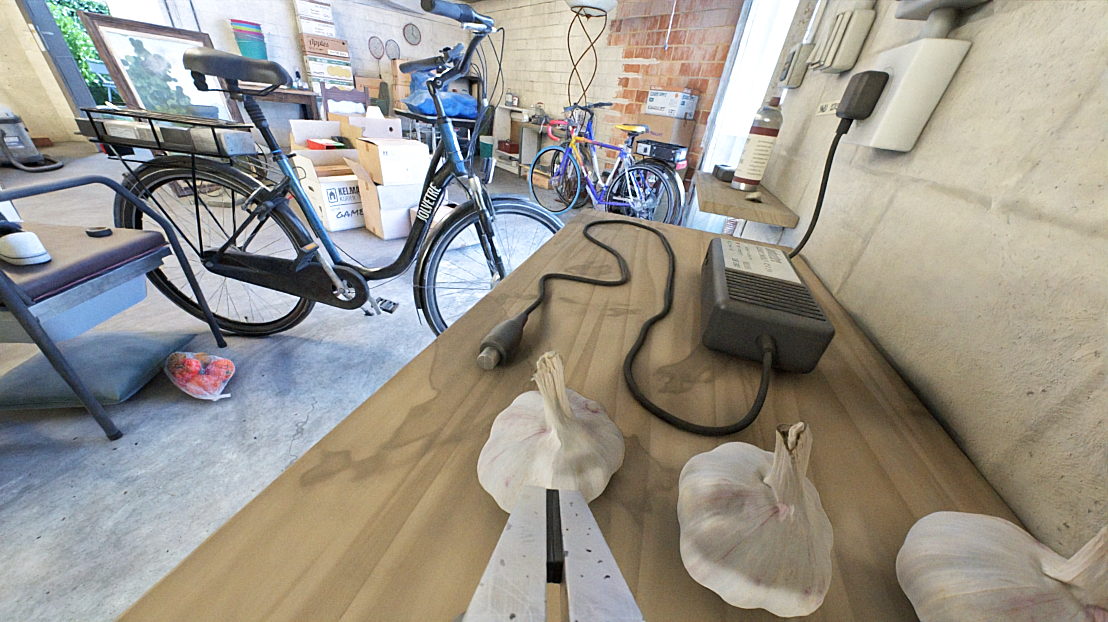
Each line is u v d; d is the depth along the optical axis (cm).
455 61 122.5
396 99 492.3
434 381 21.4
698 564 12.1
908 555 12.8
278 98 453.1
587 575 7.3
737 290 26.3
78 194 278.3
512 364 23.5
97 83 654.4
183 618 11.2
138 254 116.4
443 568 13.1
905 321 28.8
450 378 21.7
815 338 23.8
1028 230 21.1
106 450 105.9
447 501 15.2
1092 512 15.4
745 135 309.6
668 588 13.4
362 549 13.3
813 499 12.3
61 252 103.2
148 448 107.9
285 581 12.2
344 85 515.7
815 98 63.1
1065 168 20.0
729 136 304.3
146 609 11.2
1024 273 20.7
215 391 127.5
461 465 16.8
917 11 32.5
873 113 34.8
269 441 114.4
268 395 130.3
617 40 392.4
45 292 93.2
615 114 418.2
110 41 254.5
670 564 14.1
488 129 627.6
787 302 25.5
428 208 130.6
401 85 477.5
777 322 24.2
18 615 73.9
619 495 16.4
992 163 24.6
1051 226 19.9
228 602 11.6
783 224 57.0
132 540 87.3
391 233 269.8
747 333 25.2
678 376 24.4
